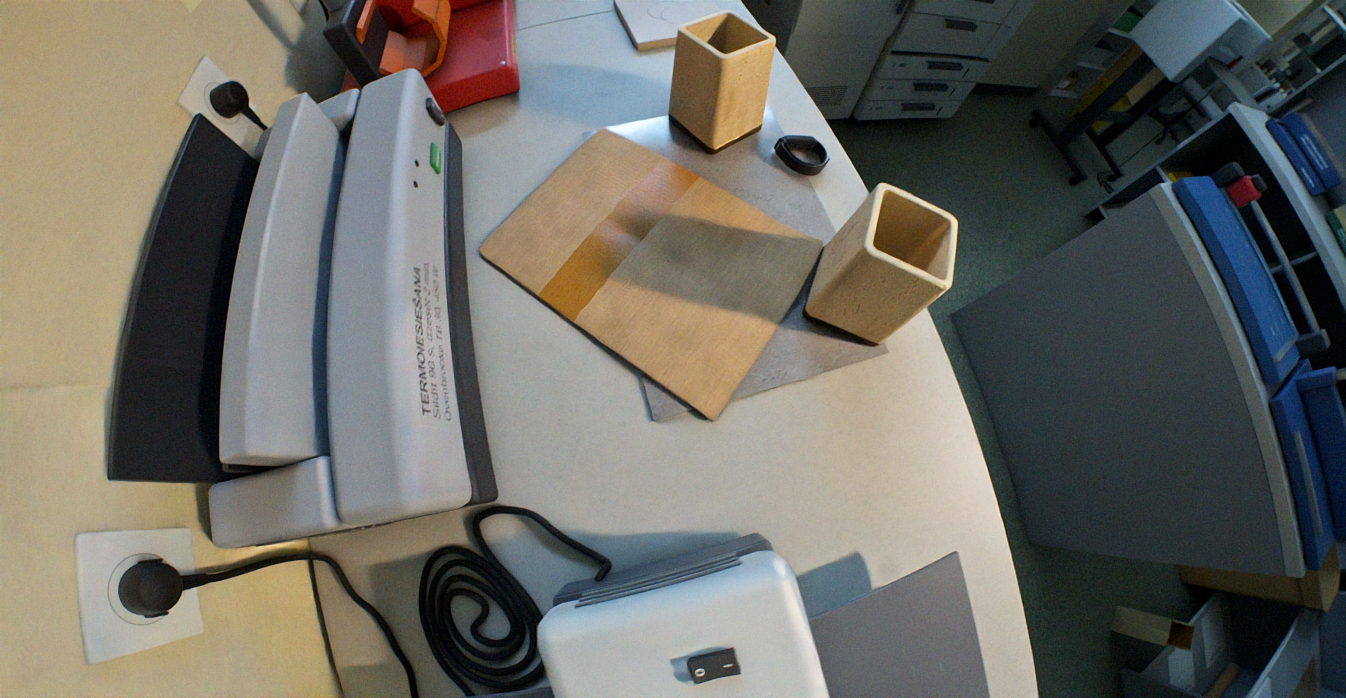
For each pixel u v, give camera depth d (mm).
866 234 256
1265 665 708
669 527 316
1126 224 649
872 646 247
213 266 215
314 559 277
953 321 1362
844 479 331
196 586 163
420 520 307
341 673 259
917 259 307
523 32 489
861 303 306
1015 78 1688
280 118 225
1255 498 426
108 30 122
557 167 411
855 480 331
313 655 253
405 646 274
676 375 343
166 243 173
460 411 287
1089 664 994
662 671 196
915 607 256
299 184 229
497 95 429
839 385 354
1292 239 857
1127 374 728
